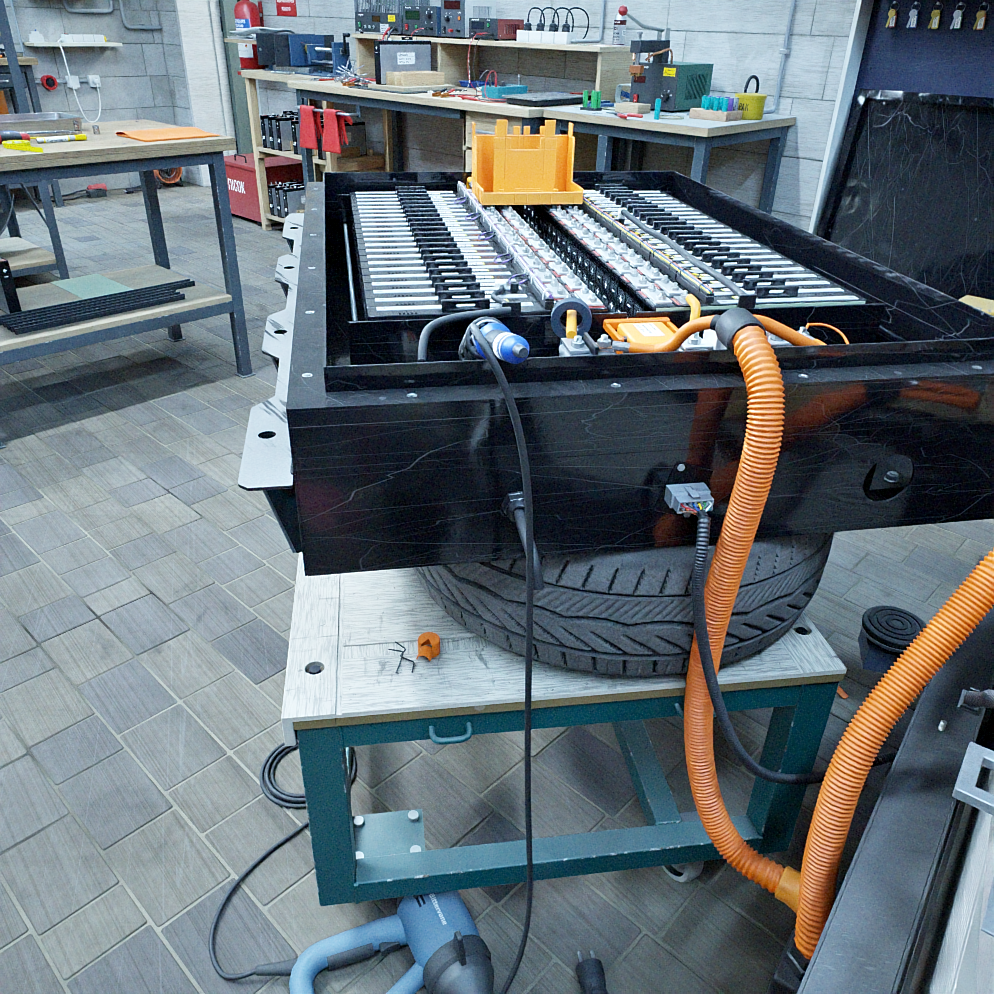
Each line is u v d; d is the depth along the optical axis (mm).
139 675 1646
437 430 780
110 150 2361
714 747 1518
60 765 1445
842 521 928
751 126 2838
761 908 1246
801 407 842
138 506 2199
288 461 798
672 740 1530
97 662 1675
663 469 849
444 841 1331
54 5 5297
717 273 1155
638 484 853
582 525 866
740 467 797
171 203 5582
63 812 1362
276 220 4845
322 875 1071
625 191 1678
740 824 1186
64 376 2950
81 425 2612
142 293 2767
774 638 1019
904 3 2778
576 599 914
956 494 938
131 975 1137
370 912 1223
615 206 1600
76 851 1300
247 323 3497
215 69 5883
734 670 1008
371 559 839
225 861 1292
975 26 2653
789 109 3056
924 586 1973
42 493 2248
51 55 5382
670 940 1199
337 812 1016
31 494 2238
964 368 874
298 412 746
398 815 1225
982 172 2756
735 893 1266
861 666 1721
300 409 745
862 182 3007
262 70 4544
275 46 4322
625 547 890
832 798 782
